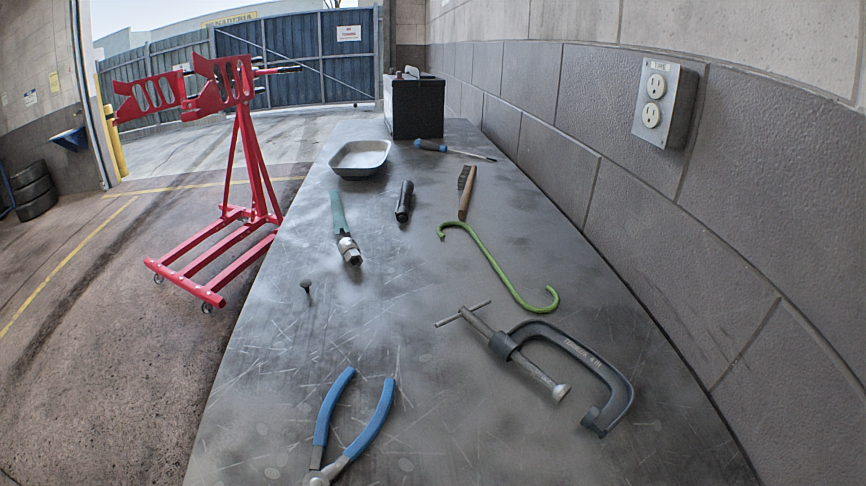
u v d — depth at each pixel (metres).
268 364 0.330
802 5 0.120
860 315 0.102
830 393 0.117
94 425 0.832
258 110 6.196
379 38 5.726
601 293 0.435
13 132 2.358
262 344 0.354
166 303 1.560
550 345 0.360
